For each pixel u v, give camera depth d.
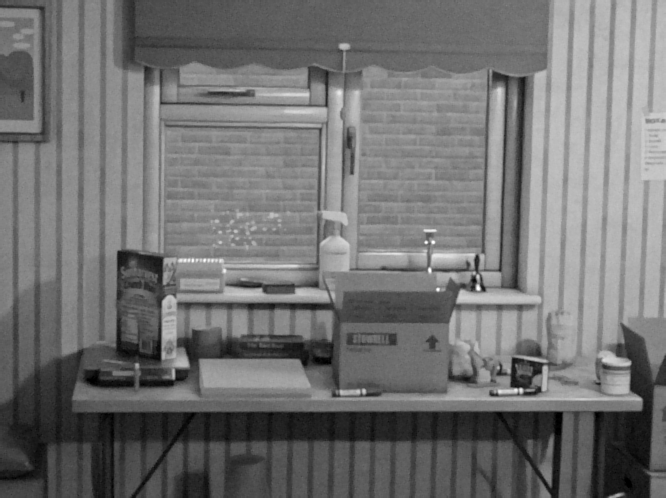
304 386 4.634
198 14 5.068
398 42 5.141
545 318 5.352
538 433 5.396
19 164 5.121
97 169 5.147
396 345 4.698
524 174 5.383
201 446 5.285
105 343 5.166
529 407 4.671
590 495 5.439
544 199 5.305
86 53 5.102
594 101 5.284
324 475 5.338
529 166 5.313
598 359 4.882
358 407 4.620
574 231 5.328
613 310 5.373
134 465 5.270
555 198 5.309
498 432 5.381
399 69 5.152
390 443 5.348
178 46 5.069
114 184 5.158
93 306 5.196
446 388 4.723
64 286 5.180
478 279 5.355
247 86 5.340
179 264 5.207
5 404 5.204
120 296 4.975
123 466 5.267
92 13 5.089
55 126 5.118
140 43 5.056
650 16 5.270
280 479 5.325
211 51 5.085
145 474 5.277
